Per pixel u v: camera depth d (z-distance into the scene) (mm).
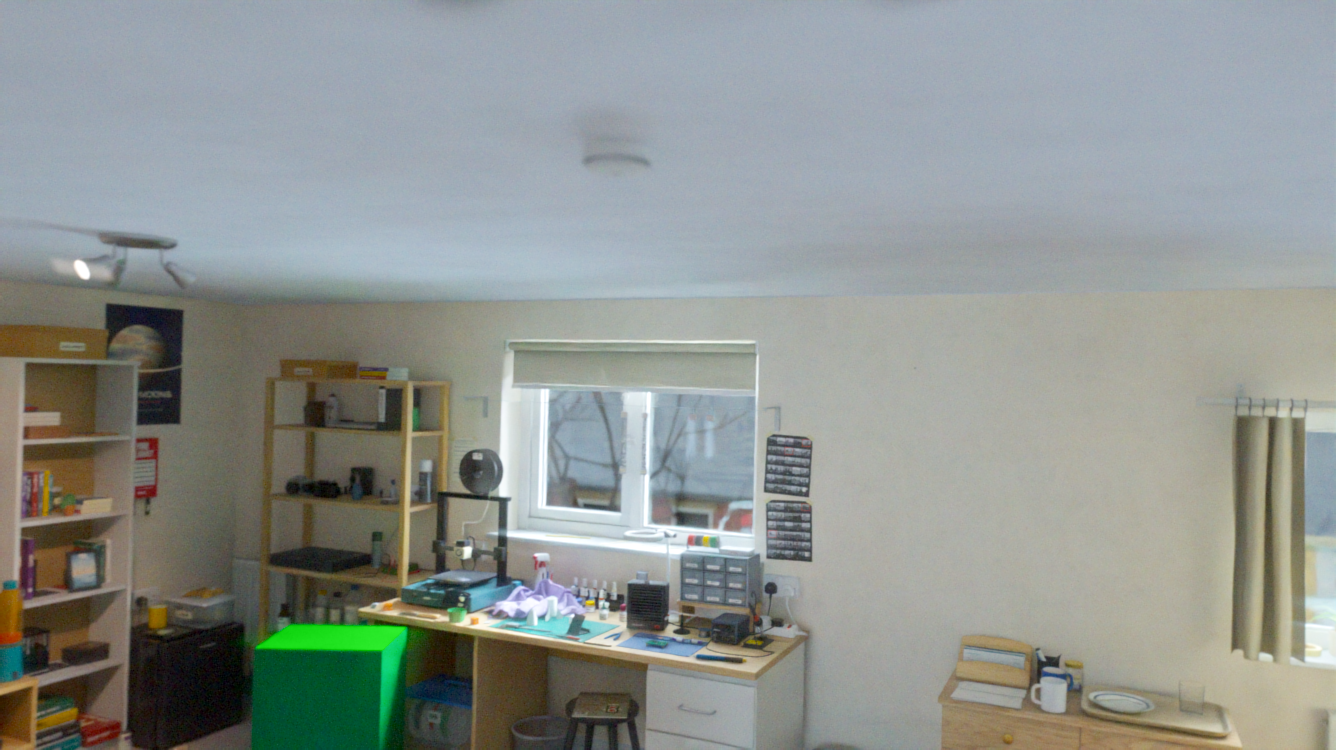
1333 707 3196
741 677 3369
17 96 1003
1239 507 3241
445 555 4729
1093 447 3508
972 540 3681
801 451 3971
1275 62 1070
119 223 2472
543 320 4510
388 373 4580
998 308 3653
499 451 4604
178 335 4992
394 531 4844
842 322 3906
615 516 4532
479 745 3931
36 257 3307
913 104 1253
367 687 3563
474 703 3906
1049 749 3180
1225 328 3339
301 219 2326
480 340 4660
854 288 3655
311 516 5056
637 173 1521
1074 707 3258
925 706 3746
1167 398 3410
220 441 5239
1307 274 2926
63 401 4433
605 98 1258
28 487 4176
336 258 3103
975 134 1394
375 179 1823
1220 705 3259
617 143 1463
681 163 1623
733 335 4106
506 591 4287
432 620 3953
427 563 4775
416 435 4487
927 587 3749
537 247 2717
